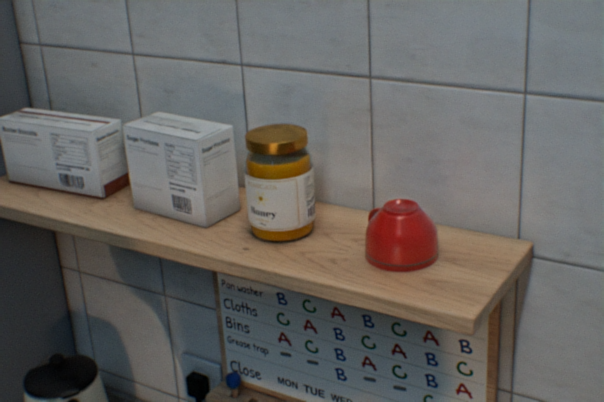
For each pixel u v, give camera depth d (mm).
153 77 1268
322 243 1060
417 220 979
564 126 965
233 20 1155
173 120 1156
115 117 1340
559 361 1076
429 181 1083
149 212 1180
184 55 1222
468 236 1056
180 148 1097
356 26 1059
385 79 1064
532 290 1061
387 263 982
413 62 1036
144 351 1511
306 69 1121
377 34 1048
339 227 1101
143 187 1169
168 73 1250
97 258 1488
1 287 1434
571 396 1085
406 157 1088
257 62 1158
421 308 908
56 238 1529
